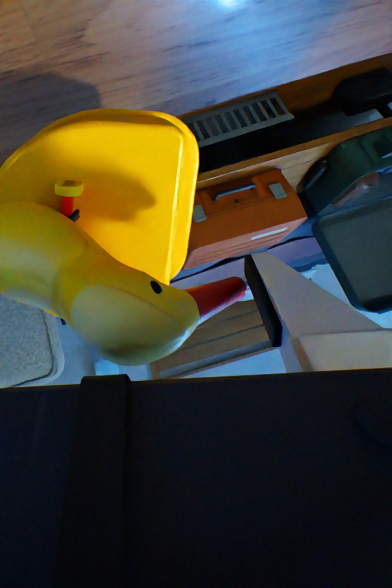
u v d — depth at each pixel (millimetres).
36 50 193
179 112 279
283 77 274
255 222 1112
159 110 270
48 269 102
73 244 104
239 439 50
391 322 3102
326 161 1226
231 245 1170
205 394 56
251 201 1137
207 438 51
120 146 137
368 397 51
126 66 221
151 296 86
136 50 211
